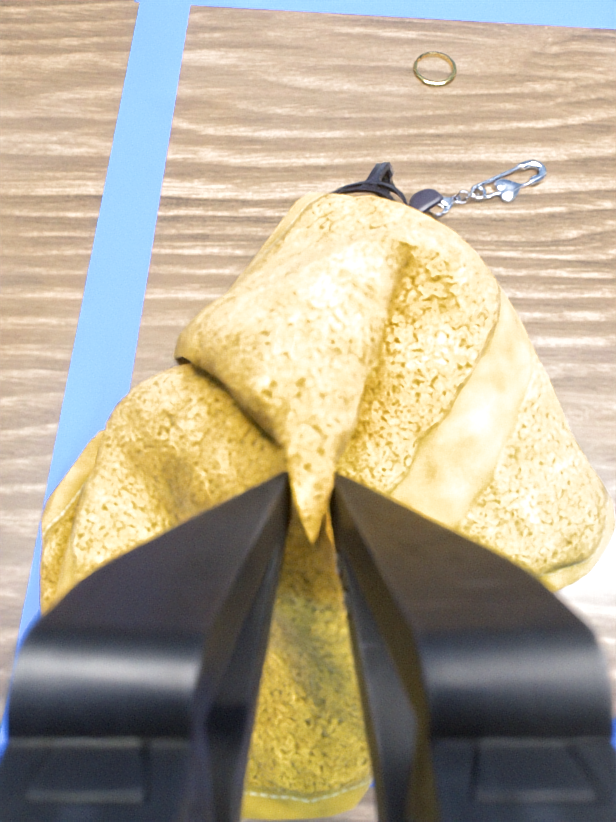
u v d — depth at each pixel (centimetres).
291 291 16.4
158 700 6.8
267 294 17.0
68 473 22.2
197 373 18.5
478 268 19.3
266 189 26.8
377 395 19.2
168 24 29.5
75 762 6.7
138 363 24.2
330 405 14.1
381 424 19.2
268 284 17.9
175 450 17.5
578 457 21.2
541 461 19.9
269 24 29.7
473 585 8.3
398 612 7.9
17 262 25.4
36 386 23.8
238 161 27.2
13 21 29.4
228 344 15.8
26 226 26.0
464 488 19.2
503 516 19.4
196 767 7.1
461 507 19.2
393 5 30.2
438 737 6.9
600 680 6.9
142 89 28.3
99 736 6.9
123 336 24.5
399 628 7.9
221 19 29.7
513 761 6.7
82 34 29.2
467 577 8.6
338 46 29.3
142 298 25.0
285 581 15.2
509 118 28.3
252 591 10.1
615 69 29.3
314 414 13.6
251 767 19.0
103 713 6.8
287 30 29.6
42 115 27.7
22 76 28.4
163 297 25.1
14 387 23.8
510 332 20.0
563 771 6.6
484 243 26.2
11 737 6.9
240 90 28.4
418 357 18.9
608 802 6.3
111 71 28.6
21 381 23.9
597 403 24.2
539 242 26.3
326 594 14.8
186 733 6.8
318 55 29.2
